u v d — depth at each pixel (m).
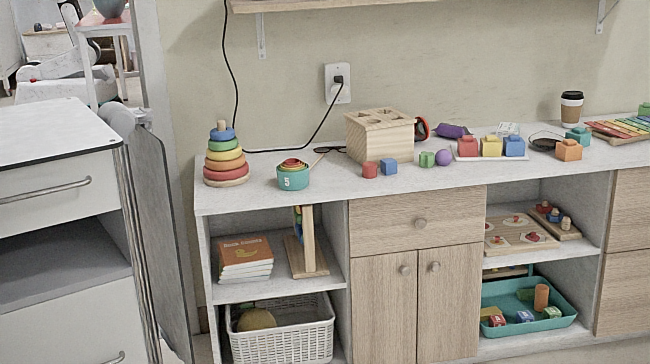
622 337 2.004
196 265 2.042
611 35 2.017
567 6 1.957
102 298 1.308
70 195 1.213
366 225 1.645
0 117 1.406
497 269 2.132
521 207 2.105
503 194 2.134
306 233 1.700
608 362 1.912
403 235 1.676
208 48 1.809
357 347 1.777
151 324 1.558
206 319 2.109
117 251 1.387
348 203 1.616
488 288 2.116
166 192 1.346
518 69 2.001
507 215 2.025
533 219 2.020
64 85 3.955
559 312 1.950
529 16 1.946
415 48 1.917
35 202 1.183
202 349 2.049
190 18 1.771
